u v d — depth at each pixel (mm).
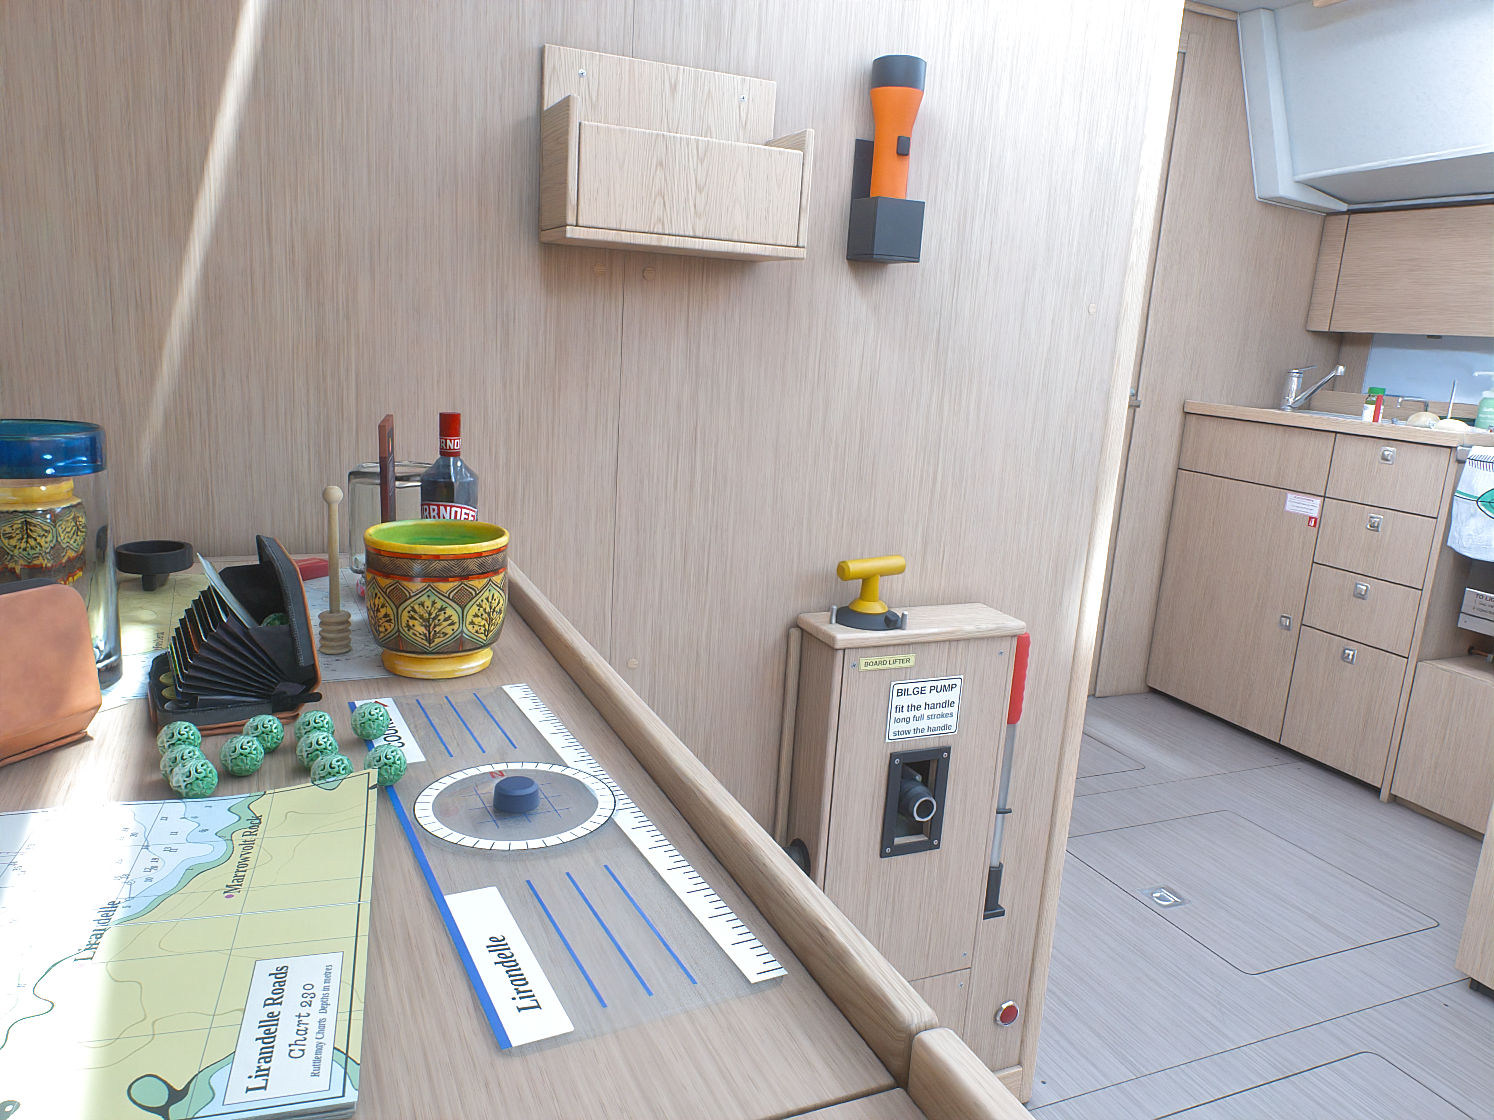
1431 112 2627
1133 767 2775
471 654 675
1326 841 2420
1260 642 2971
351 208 922
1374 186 2978
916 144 1125
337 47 891
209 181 875
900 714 1175
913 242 1086
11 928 372
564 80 959
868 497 1198
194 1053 320
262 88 876
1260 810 2562
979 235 1180
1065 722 1395
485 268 978
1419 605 2561
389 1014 352
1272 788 2696
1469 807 2466
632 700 595
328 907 397
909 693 1174
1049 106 1179
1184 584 3211
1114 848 2322
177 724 525
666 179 926
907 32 1092
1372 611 2667
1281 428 2888
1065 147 1200
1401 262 3021
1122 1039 1685
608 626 1106
